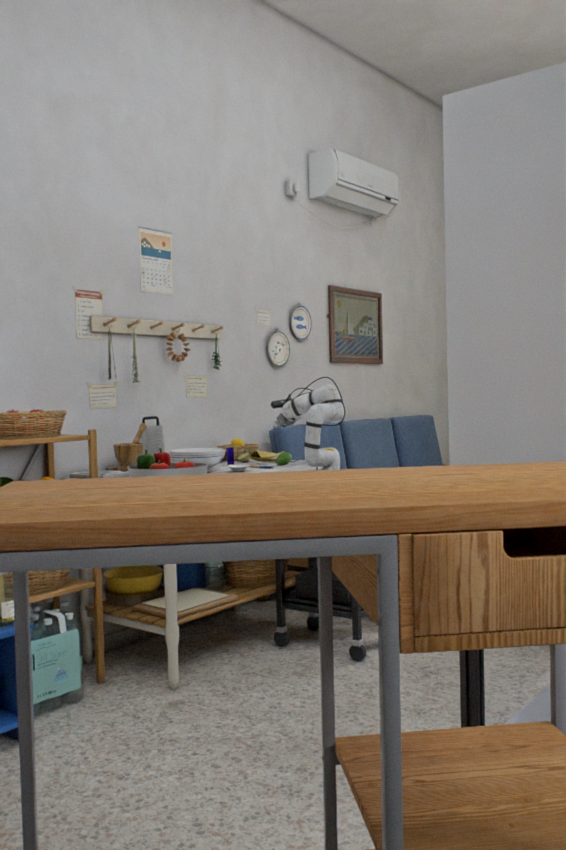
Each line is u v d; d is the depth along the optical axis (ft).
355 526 3.226
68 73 11.104
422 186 19.335
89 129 11.394
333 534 3.216
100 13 11.546
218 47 13.545
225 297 13.698
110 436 11.709
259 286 14.424
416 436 17.917
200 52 13.197
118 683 10.292
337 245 16.420
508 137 6.050
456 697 9.528
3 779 7.753
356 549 3.228
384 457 16.660
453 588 3.271
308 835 6.631
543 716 7.049
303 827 6.756
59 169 10.989
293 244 15.230
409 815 3.993
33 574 9.611
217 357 13.247
